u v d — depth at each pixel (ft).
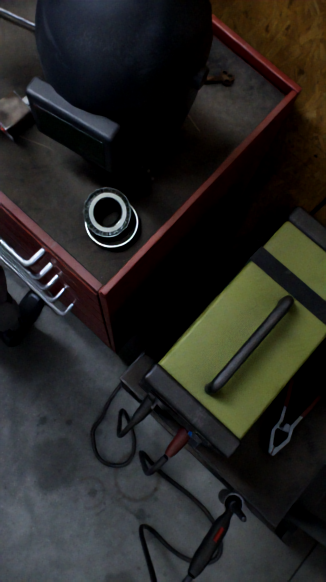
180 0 1.716
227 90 2.666
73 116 1.943
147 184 2.533
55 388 5.279
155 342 3.454
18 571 4.907
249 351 2.395
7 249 2.620
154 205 2.511
